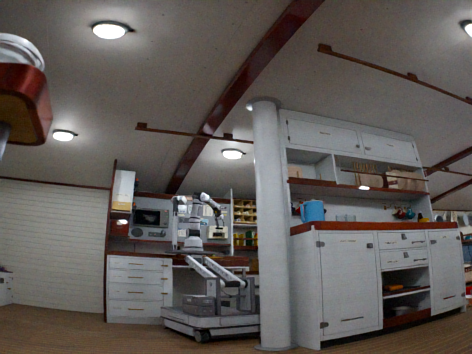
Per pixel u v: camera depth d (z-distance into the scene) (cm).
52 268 316.9
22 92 50.5
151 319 264.8
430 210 265.3
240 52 190.2
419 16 147.3
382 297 181.5
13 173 335.0
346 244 190.0
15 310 232.4
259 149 224.7
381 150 273.3
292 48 186.1
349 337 166.6
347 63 198.9
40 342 134.4
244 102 246.0
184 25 164.6
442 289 200.6
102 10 146.4
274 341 165.1
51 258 321.6
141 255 289.0
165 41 177.3
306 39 177.4
